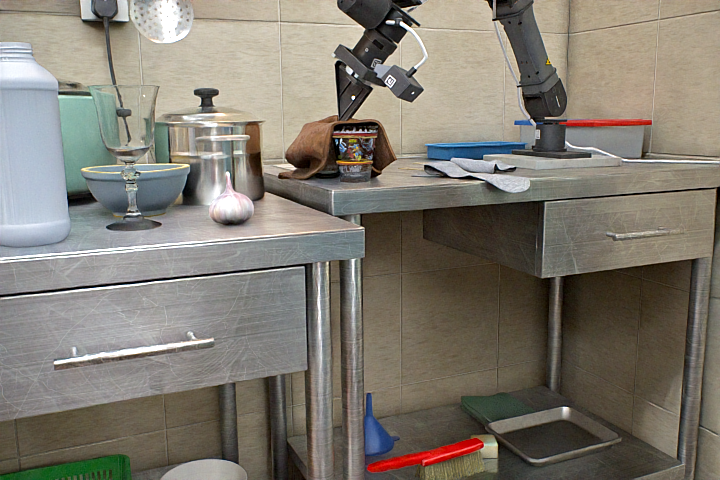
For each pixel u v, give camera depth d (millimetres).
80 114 1080
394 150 1672
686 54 1491
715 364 1488
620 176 1247
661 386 1631
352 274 1097
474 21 1703
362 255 879
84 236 832
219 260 805
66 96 1065
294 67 1539
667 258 1336
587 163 1363
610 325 1769
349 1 1075
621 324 1734
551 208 1203
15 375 741
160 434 1552
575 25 1796
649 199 1292
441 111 1707
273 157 1553
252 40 1492
